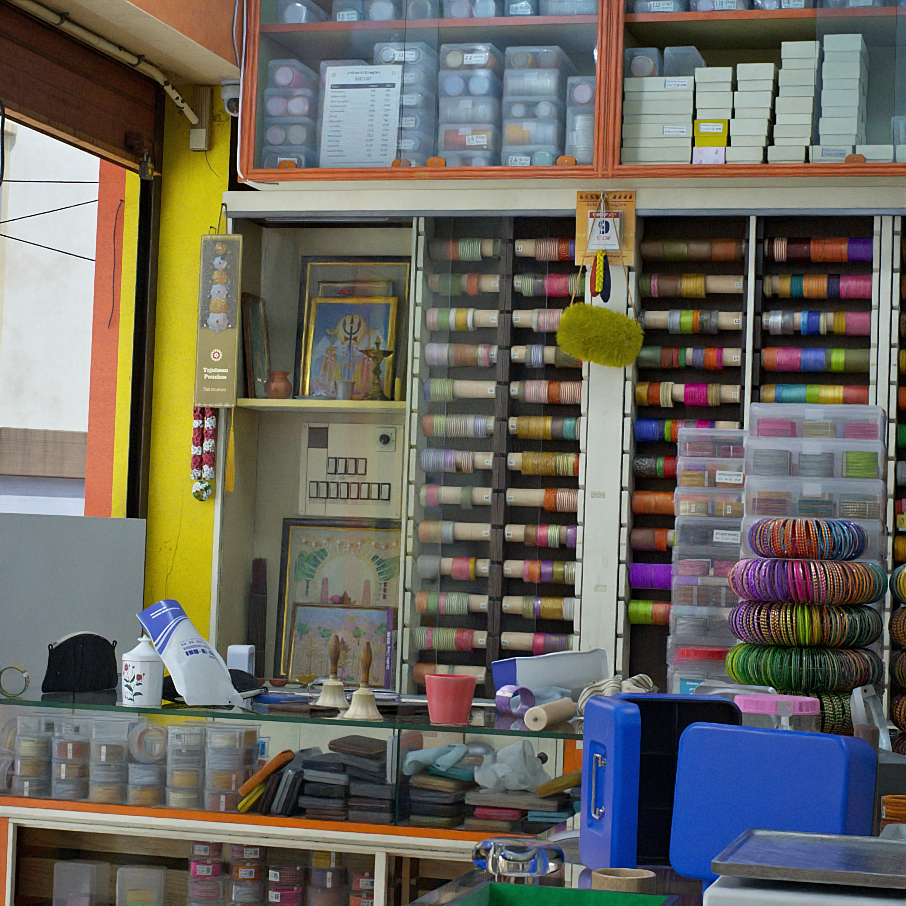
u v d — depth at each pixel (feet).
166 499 20.235
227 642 20.295
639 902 7.069
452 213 19.511
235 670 15.882
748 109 18.549
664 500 19.113
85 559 18.054
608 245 19.057
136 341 20.252
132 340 20.402
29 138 49.285
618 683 15.396
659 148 18.719
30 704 15.228
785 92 18.462
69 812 15.146
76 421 49.610
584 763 8.345
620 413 19.128
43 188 49.398
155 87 20.256
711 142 18.623
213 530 20.097
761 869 6.155
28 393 49.160
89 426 20.476
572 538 19.311
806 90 18.415
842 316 18.813
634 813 7.899
